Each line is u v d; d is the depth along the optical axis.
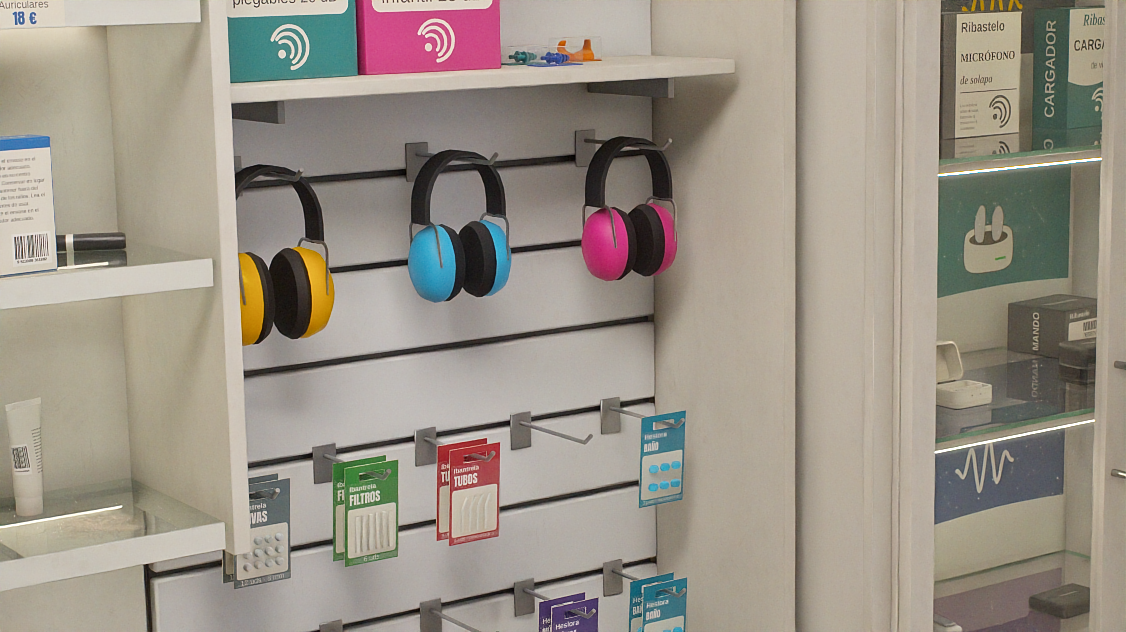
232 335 1.955
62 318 2.110
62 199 2.094
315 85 2.031
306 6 2.077
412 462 2.363
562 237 2.439
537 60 2.376
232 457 1.972
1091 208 2.917
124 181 2.102
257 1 2.043
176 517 2.089
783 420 2.357
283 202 2.229
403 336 2.334
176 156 1.993
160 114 2.012
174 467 2.079
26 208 1.875
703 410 2.475
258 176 2.208
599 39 2.432
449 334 2.368
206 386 1.996
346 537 2.209
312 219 2.150
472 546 2.424
